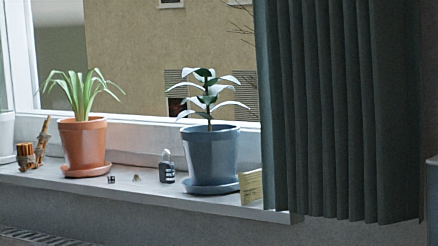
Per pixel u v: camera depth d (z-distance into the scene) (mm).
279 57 1528
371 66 1412
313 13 1463
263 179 1574
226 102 1893
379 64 1393
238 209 1760
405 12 1399
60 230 2211
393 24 1394
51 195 2209
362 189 1469
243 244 1830
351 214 1467
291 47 1499
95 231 2125
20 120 2483
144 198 1928
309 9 1460
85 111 2138
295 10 1476
